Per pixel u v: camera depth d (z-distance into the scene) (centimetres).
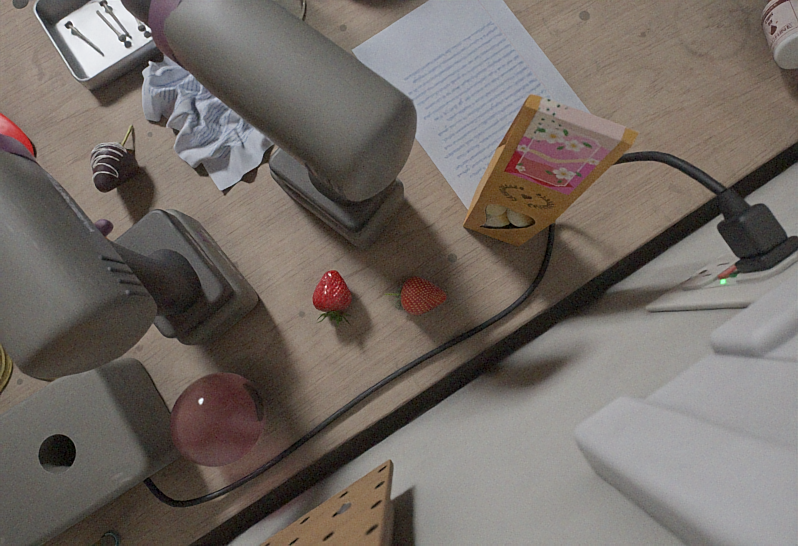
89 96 48.2
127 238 39.0
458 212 47.0
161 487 43.8
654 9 49.7
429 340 45.6
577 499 16.1
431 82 48.6
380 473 25.1
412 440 38.7
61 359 21.7
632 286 42.4
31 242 21.8
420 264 46.4
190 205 46.9
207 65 23.5
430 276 46.3
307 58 22.6
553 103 23.9
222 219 46.8
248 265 46.3
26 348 21.0
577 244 46.7
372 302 46.0
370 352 45.4
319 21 49.3
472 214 41.2
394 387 45.0
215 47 22.9
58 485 37.1
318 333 45.6
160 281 32.3
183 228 40.5
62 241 22.6
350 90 22.4
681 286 30.8
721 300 24.0
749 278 23.6
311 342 45.5
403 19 49.3
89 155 47.5
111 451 37.5
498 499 19.7
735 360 16.0
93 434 37.6
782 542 7.8
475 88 48.5
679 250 44.5
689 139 48.1
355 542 17.8
